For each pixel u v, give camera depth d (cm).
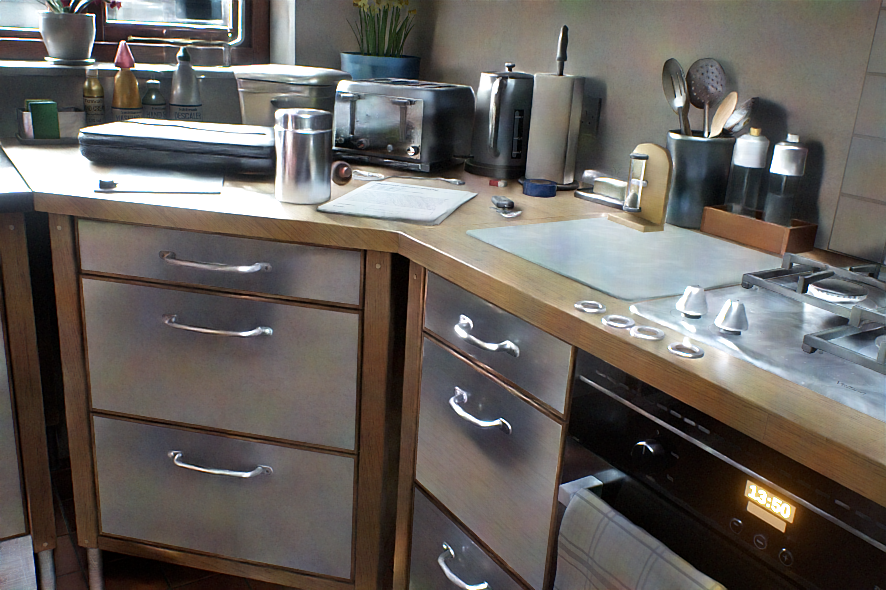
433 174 188.1
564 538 98.5
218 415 156.5
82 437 164.0
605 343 97.2
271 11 243.9
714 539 88.4
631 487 98.3
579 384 104.0
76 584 182.4
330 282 143.4
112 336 156.1
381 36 225.7
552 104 174.0
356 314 144.2
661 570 87.2
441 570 140.6
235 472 155.4
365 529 156.6
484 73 186.5
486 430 123.7
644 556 89.1
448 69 232.9
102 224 149.3
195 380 155.2
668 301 106.8
